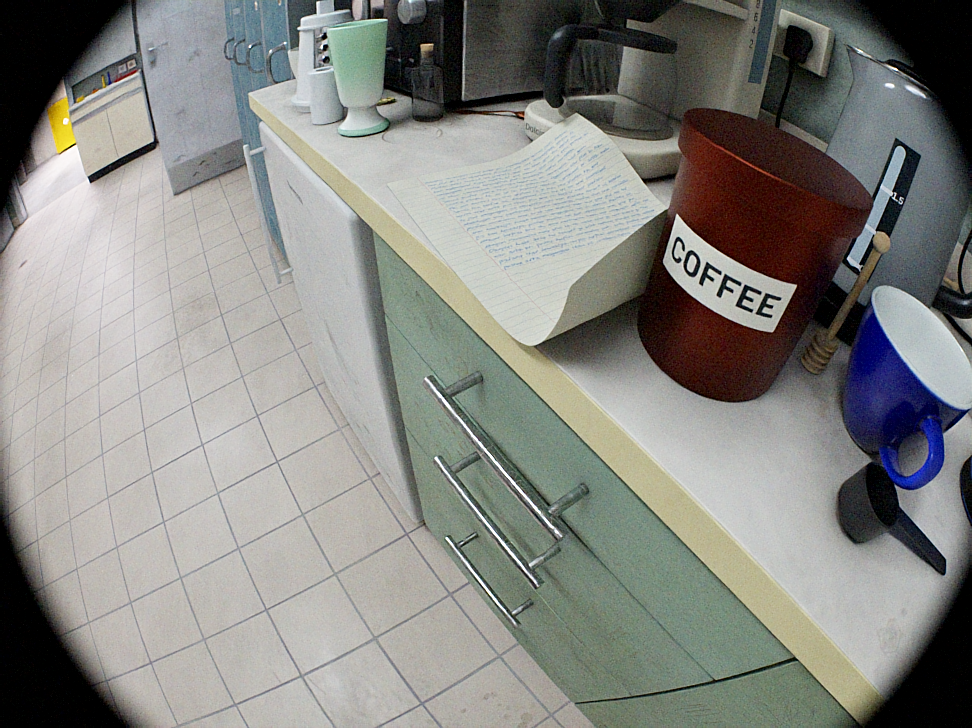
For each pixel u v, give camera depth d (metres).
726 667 0.258
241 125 1.610
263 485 1.138
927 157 0.176
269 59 0.727
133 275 1.771
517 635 0.794
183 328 1.528
